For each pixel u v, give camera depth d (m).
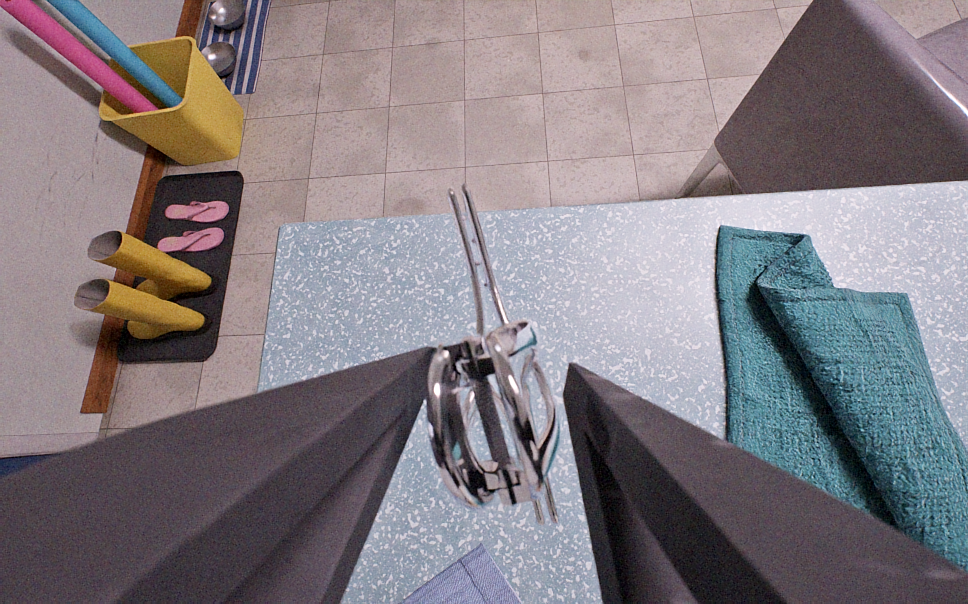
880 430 0.301
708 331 0.362
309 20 1.769
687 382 0.352
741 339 0.352
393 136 1.552
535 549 0.328
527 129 1.501
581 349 0.369
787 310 0.333
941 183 0.382
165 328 1.342
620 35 1.580
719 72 1.488
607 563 0.064
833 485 0.317
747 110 0.928
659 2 1.607
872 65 0.658
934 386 0.323
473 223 0.117
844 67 0.698
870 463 0.303
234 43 1.772
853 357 0.316
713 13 1.566
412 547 0.337
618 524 0.066
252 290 1.427
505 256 0.402
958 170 0.604
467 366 0.077
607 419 0.067
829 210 0.382
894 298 0.349
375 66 1.659
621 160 1.426
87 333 1.315
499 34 1.642
